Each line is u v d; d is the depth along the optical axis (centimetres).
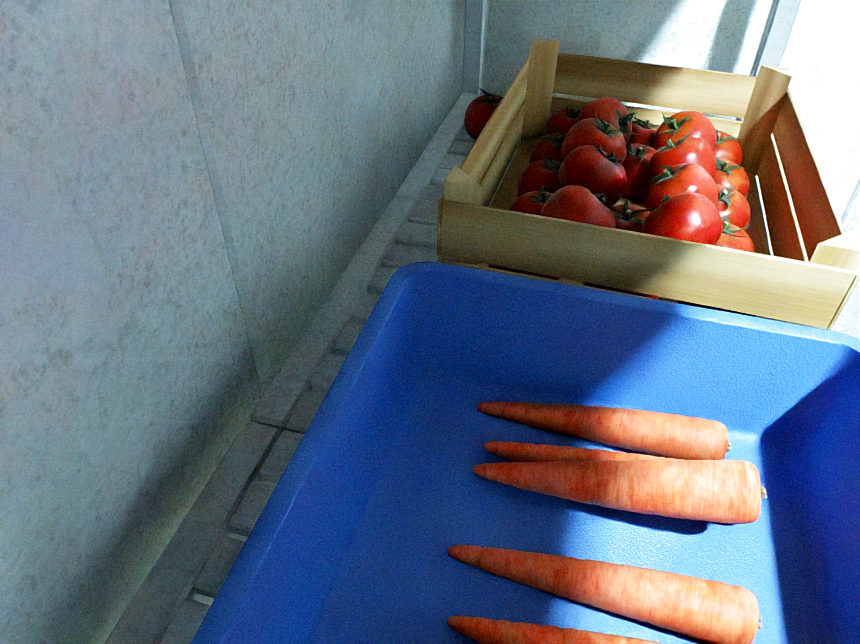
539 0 93.2
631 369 42.6
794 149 60.0
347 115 56.9
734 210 58.3
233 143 39.5
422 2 72.3
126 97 29.6
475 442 42.6
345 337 51.8
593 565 33.3
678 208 49.5
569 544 36.7
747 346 39.1
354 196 62.7
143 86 30.6
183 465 40.8
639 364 42.2
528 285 41.5
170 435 38.7
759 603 33.8
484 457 41.6
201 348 40.4
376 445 39.7
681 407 43.3
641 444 40.4
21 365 26.4
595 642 30.0
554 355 43.8
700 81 71.7
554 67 75.9
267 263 47.2
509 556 34.6
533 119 79.2
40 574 29.6
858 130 91.6
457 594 34.4
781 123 66.7
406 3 66.9
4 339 25.3
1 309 24.9
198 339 39.9
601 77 75.1
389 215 66.5
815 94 90.3
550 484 37.2
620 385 43.7
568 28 94.6
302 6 44.7
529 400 45.5
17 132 24.1
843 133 92.6
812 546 36.2
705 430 39.4
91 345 30.5
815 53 86.9
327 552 33.6
